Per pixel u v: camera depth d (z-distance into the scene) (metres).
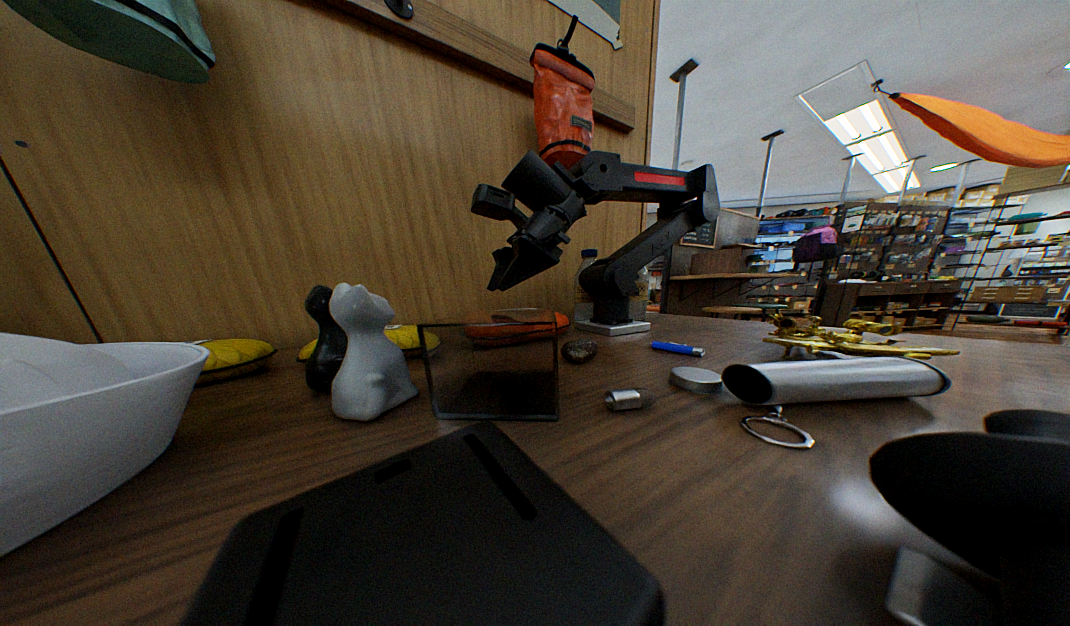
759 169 2.489
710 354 0.245
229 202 0.296
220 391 0.189
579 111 0.374
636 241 0.388
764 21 1.077
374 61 0.334
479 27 0.370
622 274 0.340
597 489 0.086
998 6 1.048
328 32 0.308
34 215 0.237
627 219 0.628
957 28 1.135
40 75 0.225
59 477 0.072
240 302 0.318
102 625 0.054
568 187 0.287
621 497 0.082
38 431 0.065
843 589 0.056
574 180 0.295
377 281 0.387
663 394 0.158
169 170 0.270
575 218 0.311
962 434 0.057
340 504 0.060
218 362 0.202
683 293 1.711
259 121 0.295
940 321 2.659
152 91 0.255
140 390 0.084
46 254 0.244
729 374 0.154
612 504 0.079
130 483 0.096
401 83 0.353
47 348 0.090
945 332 2.528
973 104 1.644
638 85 0.560
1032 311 3.167
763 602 0.054
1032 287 2.261
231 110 0.283
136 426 0.088
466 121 0.403
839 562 0.061
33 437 0.064
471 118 0.406
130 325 0.278
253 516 0.057
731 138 1.940
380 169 0.361
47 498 0.072
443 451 0.079
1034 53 1.277
